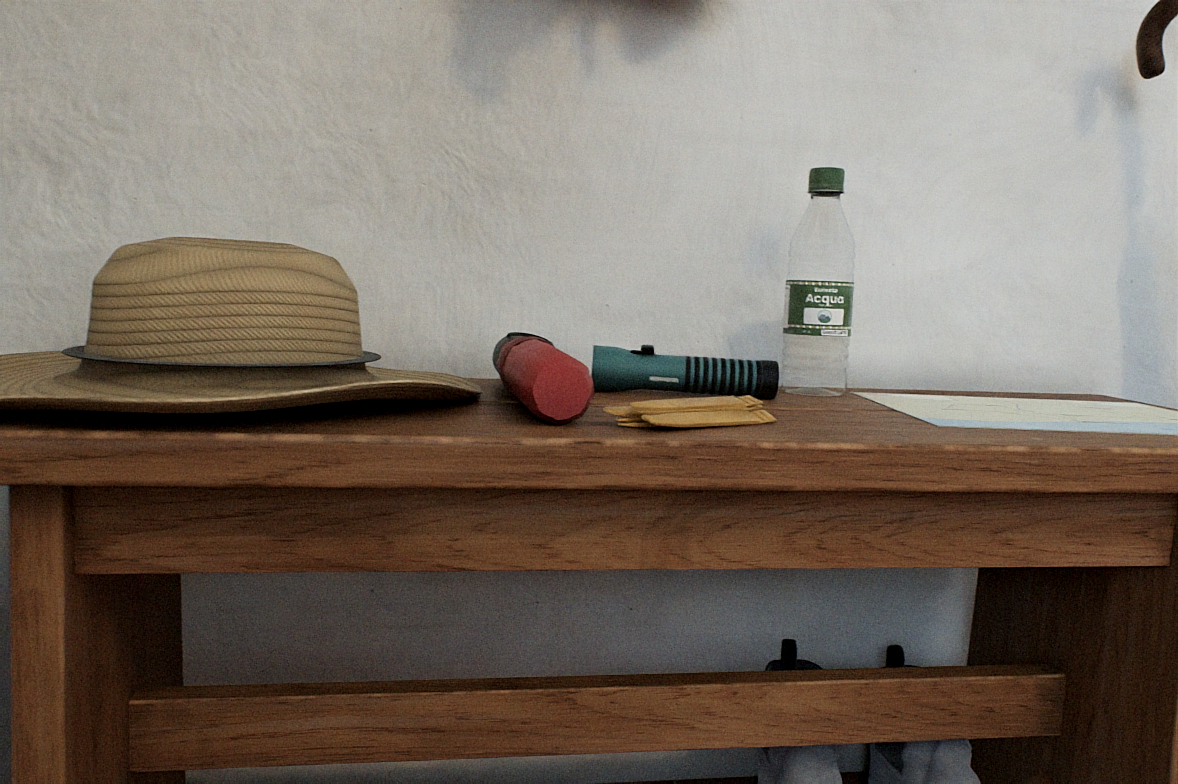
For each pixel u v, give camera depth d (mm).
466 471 601
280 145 909
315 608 972
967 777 887
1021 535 727
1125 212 1060
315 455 585
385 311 946
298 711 762
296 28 897
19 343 895
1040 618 912
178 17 880
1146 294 1077
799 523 697
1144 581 780
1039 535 730
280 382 662
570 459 611
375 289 941
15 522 594
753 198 988
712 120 971
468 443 600
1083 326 1069
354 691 774
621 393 859
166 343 638
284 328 666
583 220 964
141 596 765
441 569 658
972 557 723
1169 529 748
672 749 819
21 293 889
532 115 943
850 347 1027
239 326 649
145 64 880
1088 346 1074
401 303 947
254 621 964
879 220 1014
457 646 1000
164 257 647
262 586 960
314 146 914
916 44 994
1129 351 1082
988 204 1032
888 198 1012
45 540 597
